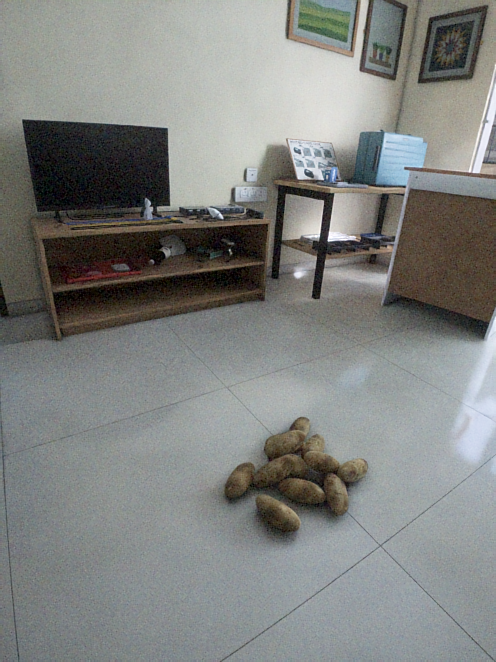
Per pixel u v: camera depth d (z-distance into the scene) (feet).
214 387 5.113
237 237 8.515
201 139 7.444
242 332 6.713
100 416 4.425
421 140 8.755
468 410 4.917
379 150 8.194
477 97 8.320
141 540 3.035
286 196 9.168
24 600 2.532
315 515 3.352
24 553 2.848
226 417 4.550
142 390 4.954
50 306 5.893
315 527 3.239
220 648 2.363
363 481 3.740
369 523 3.297
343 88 8.767
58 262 6.837
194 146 7.426
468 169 8.879
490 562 2.977
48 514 3.186
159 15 6.126
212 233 8.372
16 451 3.823
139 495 3.442
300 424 4.201
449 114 8.956
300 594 2.711
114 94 6.279
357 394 5.139
